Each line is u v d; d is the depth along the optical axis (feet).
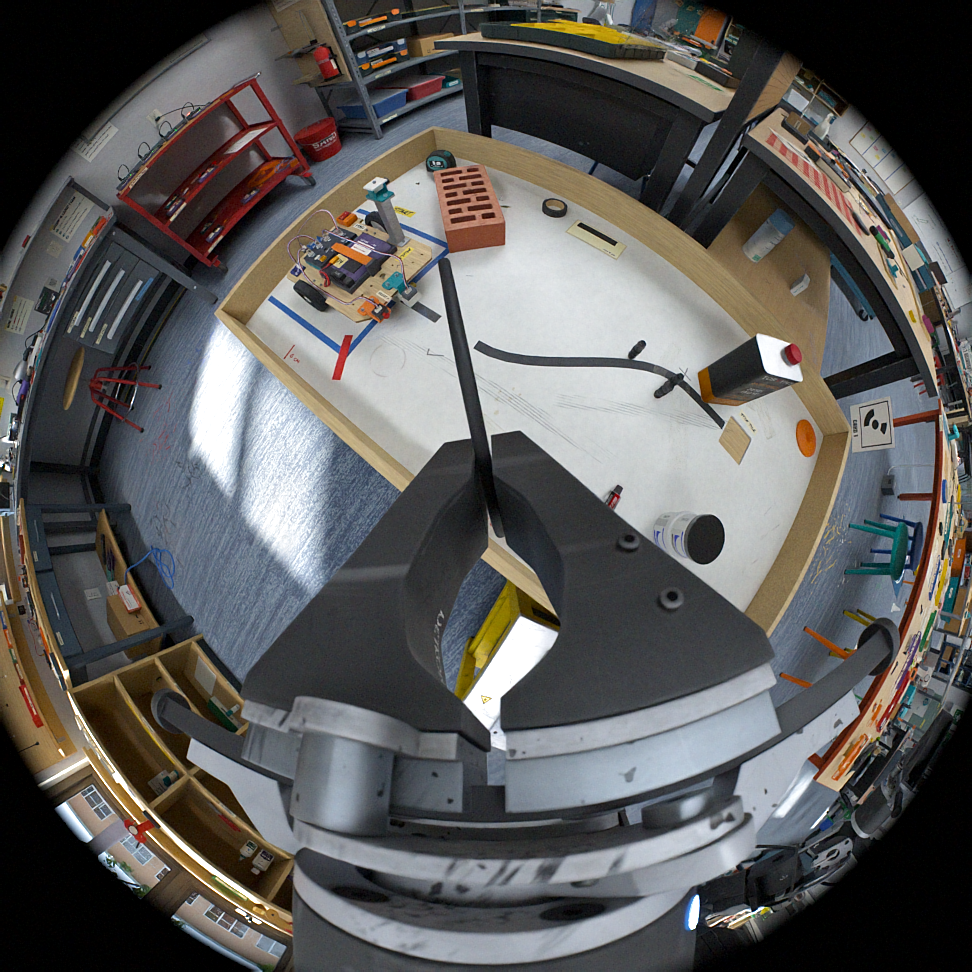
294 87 1.809
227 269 3.733
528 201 1.788
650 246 1.709
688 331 1.706
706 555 1.283
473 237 1.671
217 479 3.677
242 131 2.058
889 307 0.495
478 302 1.784
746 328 1.645
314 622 0.173
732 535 1.662
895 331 0.581
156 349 3.902
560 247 1.765
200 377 3.759
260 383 3.665
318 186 3.769
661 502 1.699
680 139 0.891
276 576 3.584
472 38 0.590
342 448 3.564
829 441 1.516
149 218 1.602
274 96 1.744
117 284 1.721
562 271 1.761
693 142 0.866
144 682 2.299
